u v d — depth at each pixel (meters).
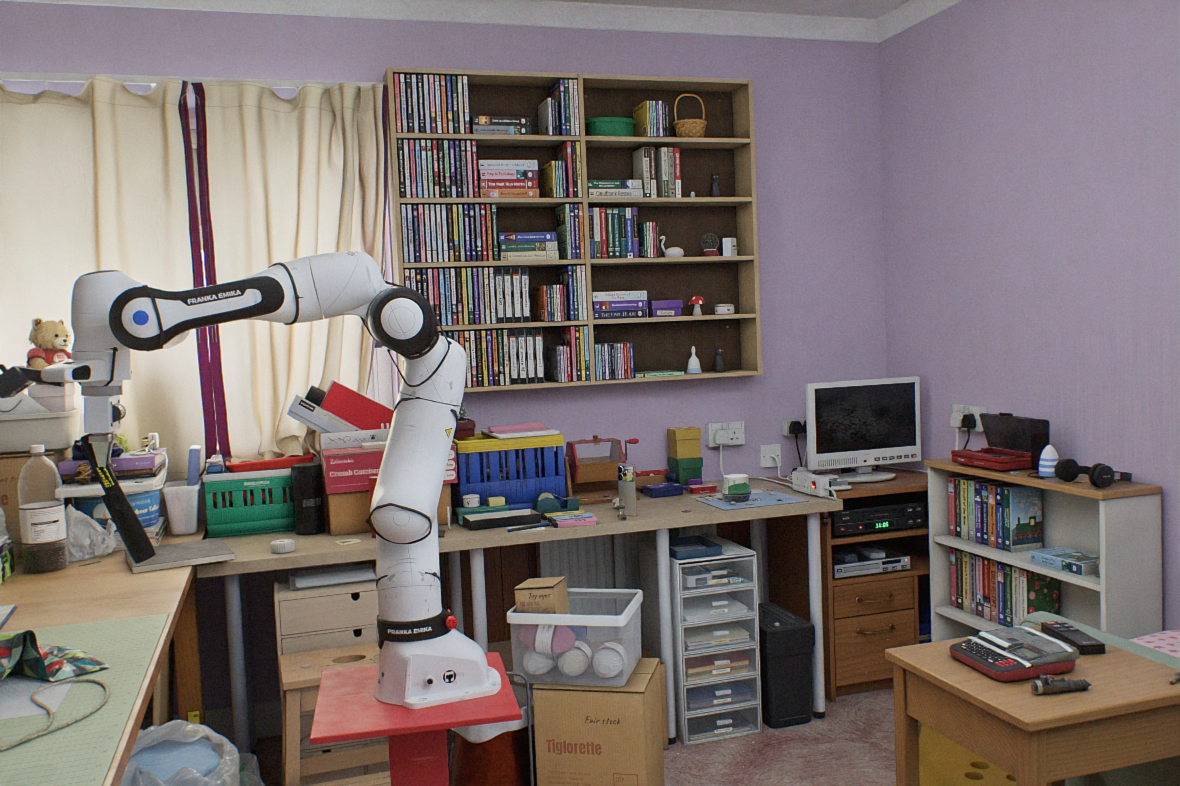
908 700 2.101
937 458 3.784
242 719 2.817
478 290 3.427
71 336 3.016
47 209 3.067
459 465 3.177
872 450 3.709
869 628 3.539
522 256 3.467
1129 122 2.856
